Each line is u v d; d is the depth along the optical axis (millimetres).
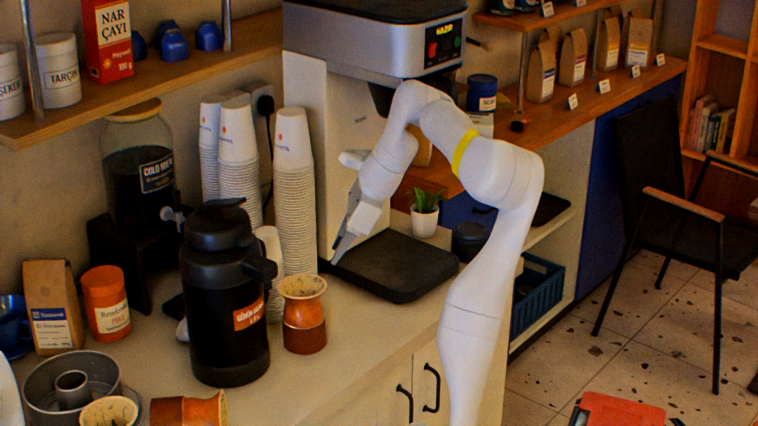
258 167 1865
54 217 1857
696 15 3811
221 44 1866
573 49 3185
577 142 3284
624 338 3646
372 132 2007
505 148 1280
